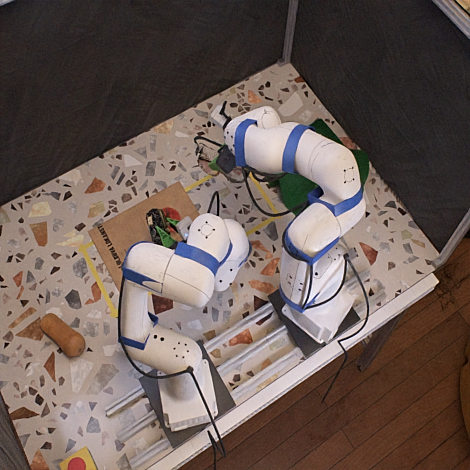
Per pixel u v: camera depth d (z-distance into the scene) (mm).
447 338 2501
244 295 1601
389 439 2318
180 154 1793
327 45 1726
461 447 2311
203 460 2269
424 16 1334
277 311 1555
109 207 1709
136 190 1735
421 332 2510
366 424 2341
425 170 1573
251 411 1472
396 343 2486
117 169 1765
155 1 1479
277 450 2291
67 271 1620
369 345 2232
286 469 2262
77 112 1608
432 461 2286
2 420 1380
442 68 1353
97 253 1645
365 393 2393
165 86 1730
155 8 1496
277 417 2345
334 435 2320
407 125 1554
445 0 1233
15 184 1676
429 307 2559
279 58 1950
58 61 1447
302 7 1763
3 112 1467
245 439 2306
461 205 1504
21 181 1682
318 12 1702
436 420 2353
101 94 1613
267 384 1498
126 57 1560
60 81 1495
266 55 1902
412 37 1399
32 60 1401
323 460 2279
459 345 2489
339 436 2319
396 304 1602
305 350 1511
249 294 1602
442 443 2316
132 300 1140
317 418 2347
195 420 1378
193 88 1814
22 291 1592
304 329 1529
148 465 1409
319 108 1880
